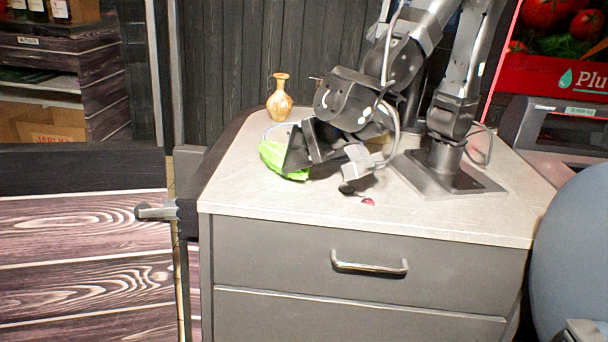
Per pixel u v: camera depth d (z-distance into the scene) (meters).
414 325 0.718
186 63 2.350
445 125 0.705
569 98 2.623
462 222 0.642
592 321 0.419
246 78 2.367
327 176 0.748
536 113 0.948
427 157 0.824
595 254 0.427
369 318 0.717
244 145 0.846
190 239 0.660
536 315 0.556
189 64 2.352
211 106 2.462
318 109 0.535
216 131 2.537
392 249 0.649
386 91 0.543
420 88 0.997
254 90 2.397
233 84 2.389
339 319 0.723
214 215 0.642
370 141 0.927
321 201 0.661
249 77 2.363
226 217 0.642
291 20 2.203
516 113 0.991
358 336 0.740
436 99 0.710
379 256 0.657
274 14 2.194
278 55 2.294
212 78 2.381
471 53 0.649
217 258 0.682
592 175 0.456
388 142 0.930
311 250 0.661
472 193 0.711
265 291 0.713
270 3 2.169
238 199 0.642
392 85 0.558
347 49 2.253
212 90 2.415
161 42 2.304
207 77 2.381
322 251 0.660
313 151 0.612
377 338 0.739
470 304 0.692
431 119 0.726
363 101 0.525
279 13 2.190
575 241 0.463
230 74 2.362
